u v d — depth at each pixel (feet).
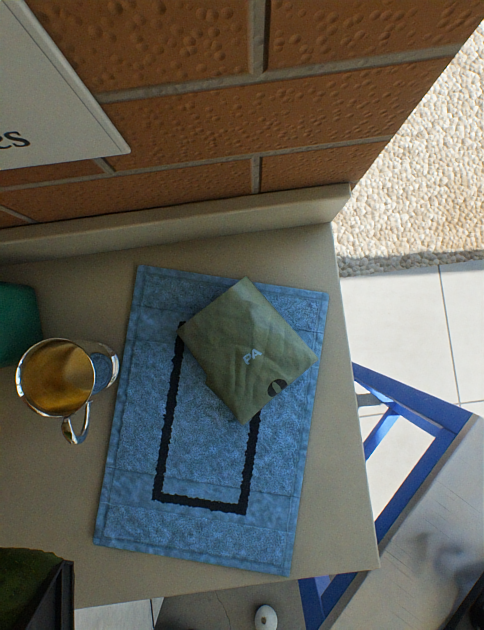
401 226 4.226
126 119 0.576
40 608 0.561
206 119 0.606
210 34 0.431
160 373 1.225
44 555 0.661
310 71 0.520
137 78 0.488
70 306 1.248
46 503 1.223
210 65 0.482
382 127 0.715
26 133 0.557
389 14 0.438
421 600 1.345
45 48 0.407
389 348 4.172
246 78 0.517
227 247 1.253
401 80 0.571
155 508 1.208
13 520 1.222
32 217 0.951
